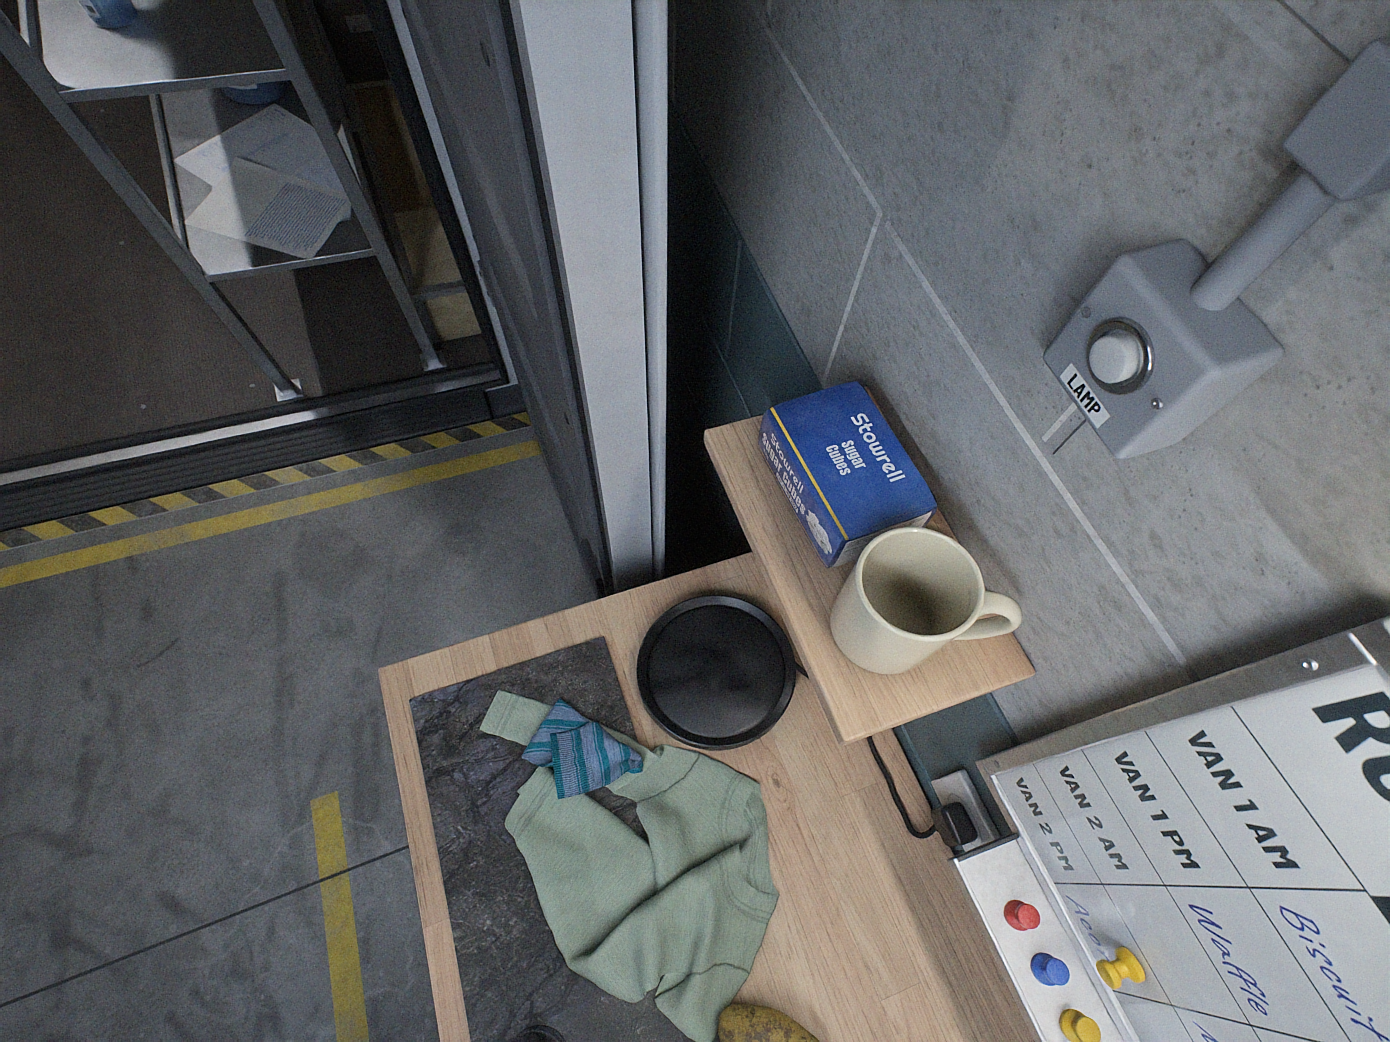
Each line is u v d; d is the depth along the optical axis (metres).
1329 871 0.363
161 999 1.442
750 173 0.773
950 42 0.448
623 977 0.721
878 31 0.509
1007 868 0.622
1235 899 0.425
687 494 1.622
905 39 0.485
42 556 1.794
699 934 0.733
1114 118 0.361
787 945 0.758
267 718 1.662
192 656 1.712
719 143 0.829
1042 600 0.521
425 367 2.091
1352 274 0.289
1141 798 0.470
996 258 0.461
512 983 0.728
